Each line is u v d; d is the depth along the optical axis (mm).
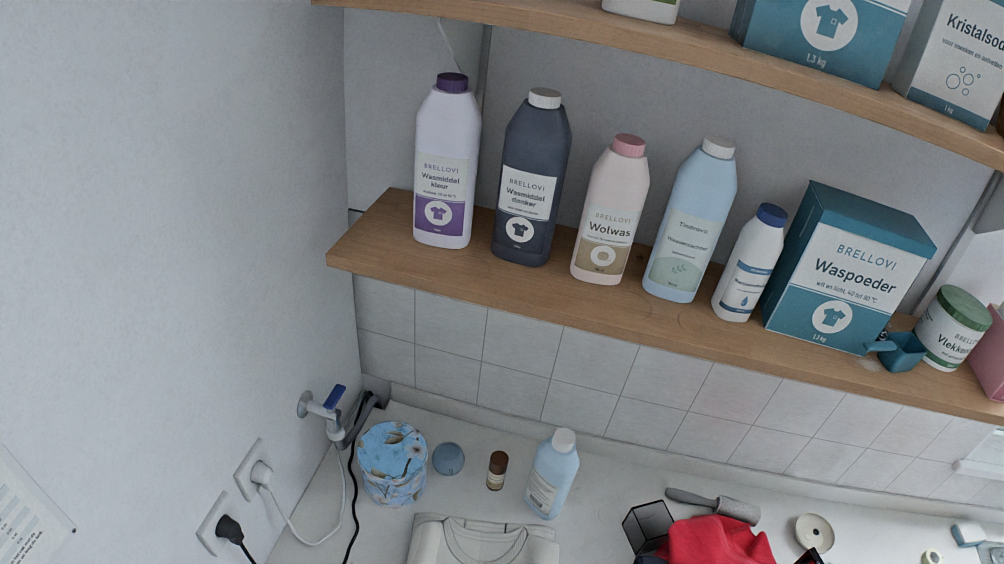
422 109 641
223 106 533
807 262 631
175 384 556
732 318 706
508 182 679
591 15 492
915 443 981
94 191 384
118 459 469
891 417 952
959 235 704
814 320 676
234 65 529
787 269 672
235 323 665
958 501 1069
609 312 692
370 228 772
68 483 396
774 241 630
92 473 430
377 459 959
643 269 785
